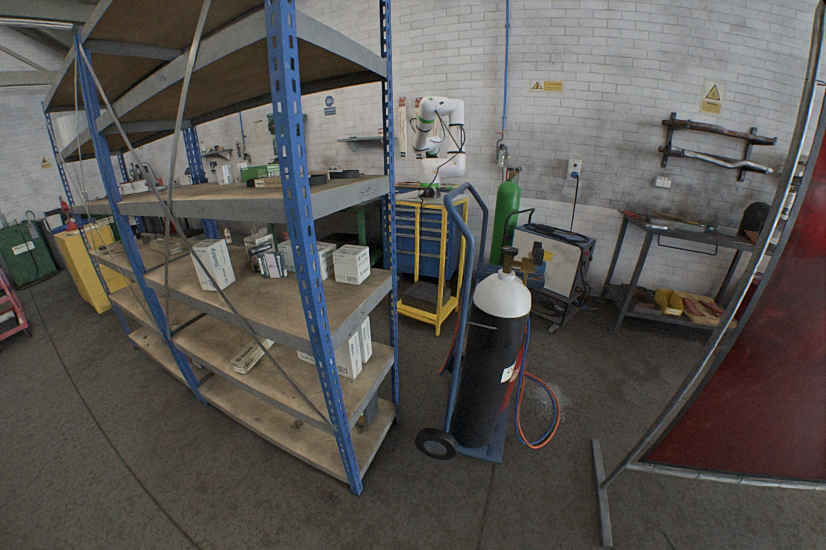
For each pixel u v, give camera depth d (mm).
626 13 1403
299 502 975
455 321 2190
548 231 1819
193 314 1387
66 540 624
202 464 1082
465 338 1988
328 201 563
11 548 502
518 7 1704
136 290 1668
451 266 2492
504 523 875
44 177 3424
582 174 2085
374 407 1222
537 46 1794
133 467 998
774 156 1279
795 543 445
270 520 894
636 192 1940
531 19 1712
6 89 2284
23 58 2348
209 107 942
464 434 1126
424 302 2034
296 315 739
